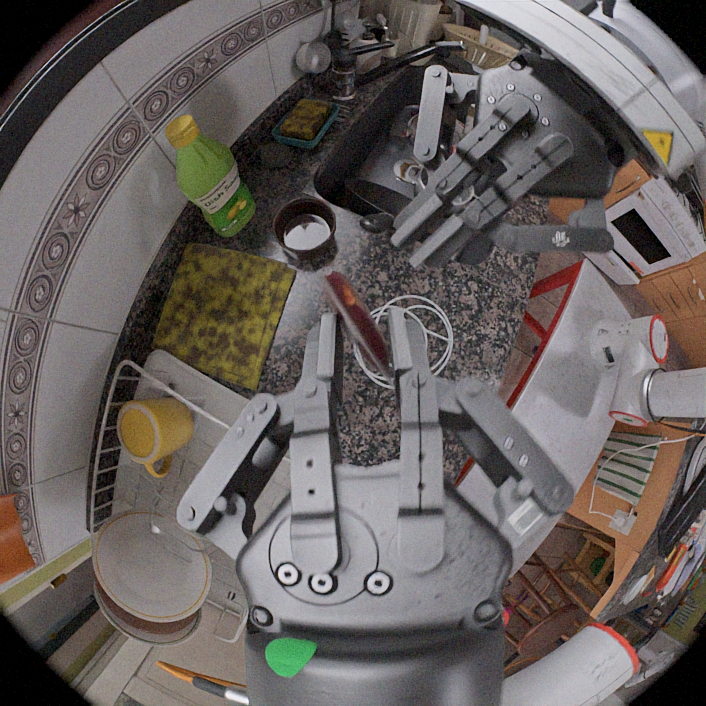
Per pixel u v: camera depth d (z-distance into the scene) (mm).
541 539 600
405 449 84
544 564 1074
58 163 120
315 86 450
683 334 1164
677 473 453
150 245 348
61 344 236
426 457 82
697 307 881
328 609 59
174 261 402
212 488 85
